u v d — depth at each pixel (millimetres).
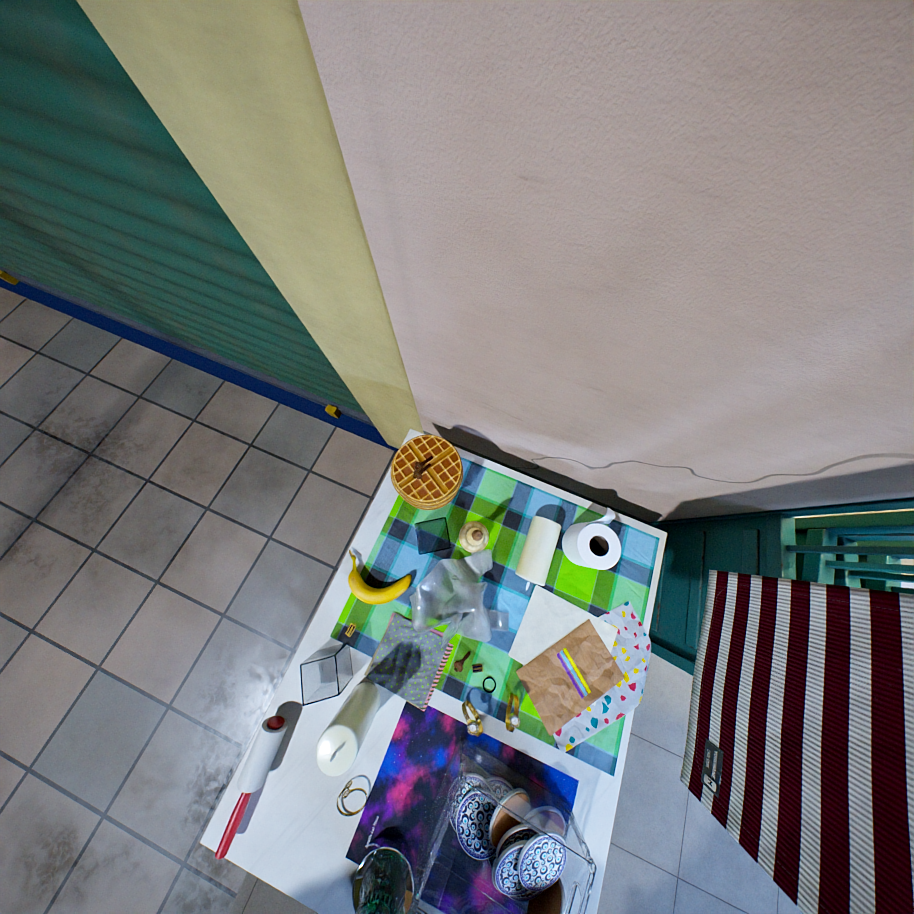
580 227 273
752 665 350
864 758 245
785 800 281
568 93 202
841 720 265
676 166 213
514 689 639
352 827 564
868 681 259
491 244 322
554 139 226
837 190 194
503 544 731
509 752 606
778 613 346
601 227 266
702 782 354
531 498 769
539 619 681
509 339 447
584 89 198
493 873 523
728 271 258
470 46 201
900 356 265
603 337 375
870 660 263
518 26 185
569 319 370
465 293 399
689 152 205
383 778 587
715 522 741
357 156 294
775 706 314
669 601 805
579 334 386
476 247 332
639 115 199
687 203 229
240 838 555
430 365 612
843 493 462
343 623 668
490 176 265
